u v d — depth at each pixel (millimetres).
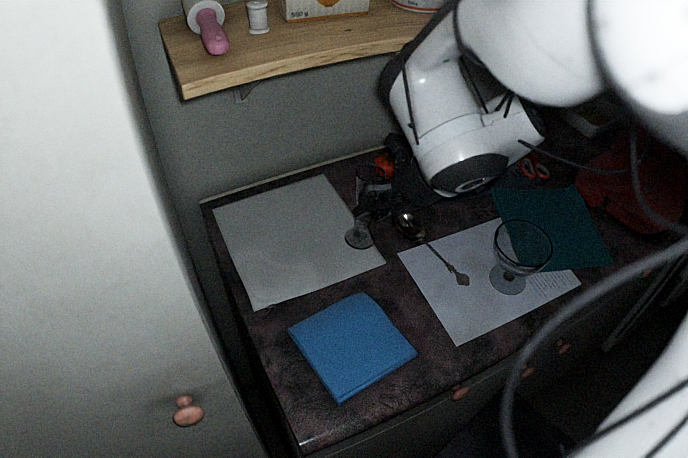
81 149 242
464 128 481
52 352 343
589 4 154
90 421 444
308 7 581
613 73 155
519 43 277
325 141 970
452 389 808
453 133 482
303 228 879
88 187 261
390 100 533
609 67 157
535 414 644
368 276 805
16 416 379
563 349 981
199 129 812
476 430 633
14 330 306
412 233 871
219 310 1210
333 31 572
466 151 479
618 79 154
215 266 1085
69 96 216
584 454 263
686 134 132
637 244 855
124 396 438
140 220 299
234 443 654
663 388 211
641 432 218
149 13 616
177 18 629
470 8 335
